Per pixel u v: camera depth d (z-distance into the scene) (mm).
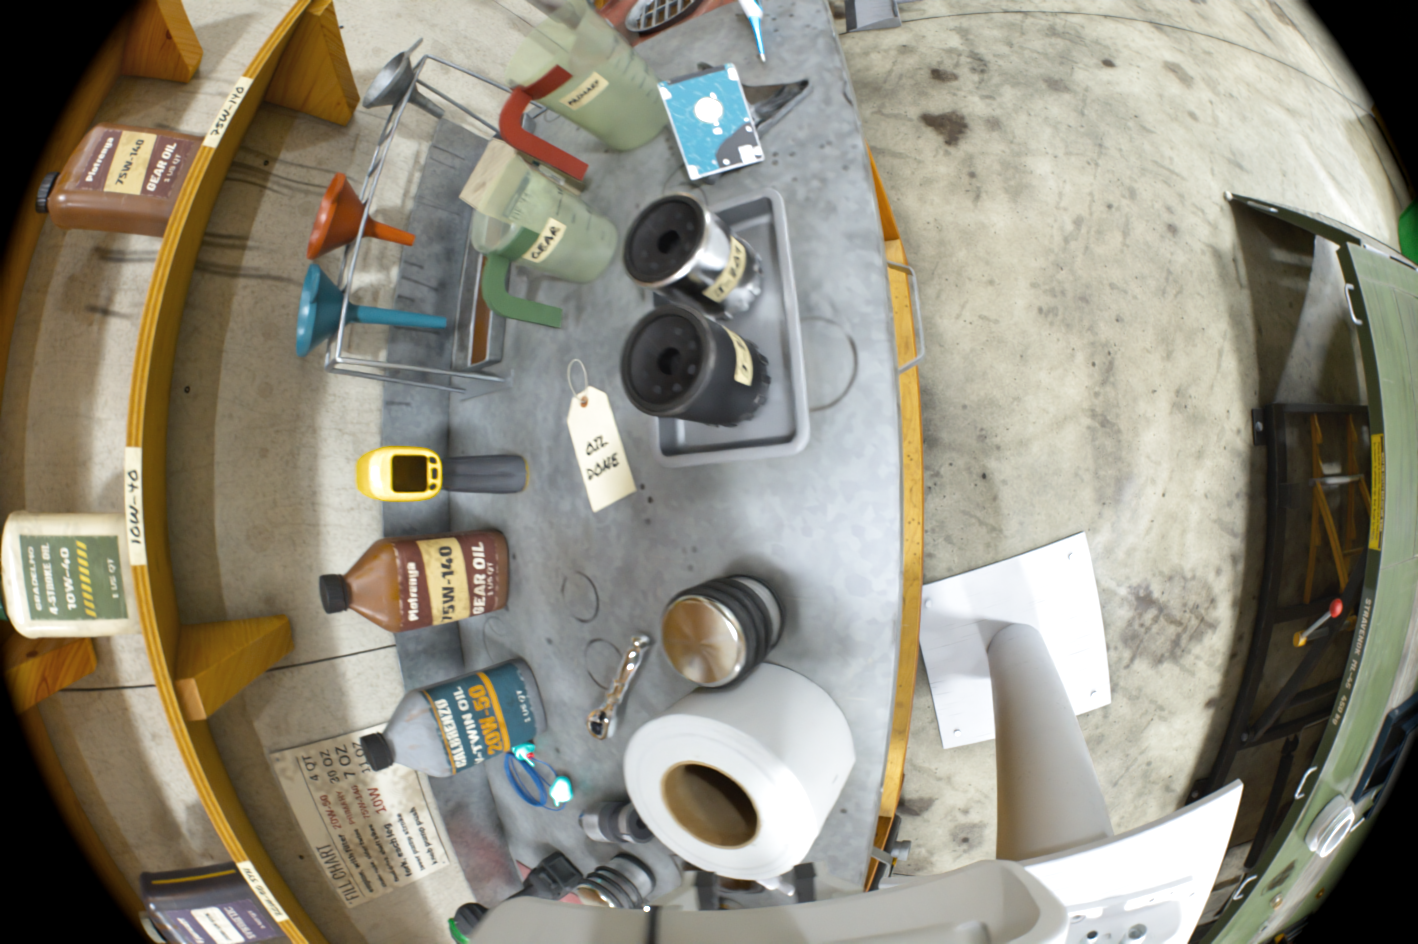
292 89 267
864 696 323
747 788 253
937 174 1078
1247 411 649
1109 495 880
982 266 1036
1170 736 703
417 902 397
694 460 364
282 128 301
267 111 268
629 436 435
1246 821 413
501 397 539
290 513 394
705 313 360
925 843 1038
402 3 378
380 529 508
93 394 138
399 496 359
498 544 512
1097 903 167
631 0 616
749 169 376
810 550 348
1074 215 891
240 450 335
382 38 380
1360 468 348
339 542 453
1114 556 866
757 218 365
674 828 281
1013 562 993
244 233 302
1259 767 460
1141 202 775
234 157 252
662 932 101
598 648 454
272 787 283
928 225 1103
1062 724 504
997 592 1009
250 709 295
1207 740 623
